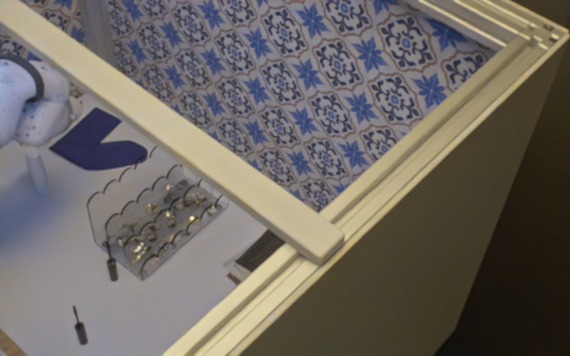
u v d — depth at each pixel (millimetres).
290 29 1296
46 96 1177
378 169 805
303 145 1456
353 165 1386
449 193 912
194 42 1510
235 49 1432
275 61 1372
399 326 1088
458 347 2033
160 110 825
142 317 1452
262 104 1472
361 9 1161
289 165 1525
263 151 1560
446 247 1048
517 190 1581
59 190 1631
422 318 1178
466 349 2014
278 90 1413
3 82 1098
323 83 1316
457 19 1000
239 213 1610
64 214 1593
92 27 1665
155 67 1664
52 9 1603
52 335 1423
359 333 942
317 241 727
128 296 1479
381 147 1307
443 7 1014
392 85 1207
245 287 712
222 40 1444
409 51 1143
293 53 1326
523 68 909
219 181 768
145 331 1434
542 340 1793
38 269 1510
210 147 795
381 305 950
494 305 1837
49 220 1583
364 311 906
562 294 1664
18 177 1649
